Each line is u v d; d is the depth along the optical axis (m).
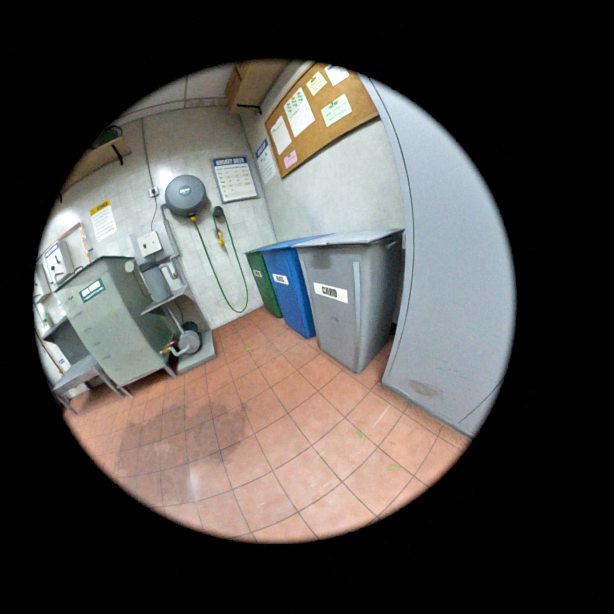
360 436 0.419
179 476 0.345
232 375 0.942
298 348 1.031
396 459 0.273
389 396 0.518
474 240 0.142
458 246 0.184
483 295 0.152
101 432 0.454
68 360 0.716
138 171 0.792
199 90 0.523
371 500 0.179
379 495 0.183
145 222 1.007
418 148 0.148
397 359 0.463
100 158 0.448
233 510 0.231
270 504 0.255
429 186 0.183
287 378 0.822
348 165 0.609
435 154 0.125
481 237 0.124
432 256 0.255
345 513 0.169
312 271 0.672
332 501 0.225
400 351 0.442
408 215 0.267
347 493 0.236
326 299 0.674
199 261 1.375
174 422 0.636
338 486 0.272
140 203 0.923
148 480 0.280
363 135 0.428
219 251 1.446
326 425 0.515
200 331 1.562
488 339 0.146
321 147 0.645
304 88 0.396
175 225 1.162
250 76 0.368
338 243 0.456
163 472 0.346
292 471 0.369
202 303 1.500
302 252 0.670
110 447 0.376
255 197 1.434
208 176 1.151
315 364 0.859
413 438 0.306
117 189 0.745
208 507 0.231
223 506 0.243
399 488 0.170
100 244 0.815
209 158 1.082
